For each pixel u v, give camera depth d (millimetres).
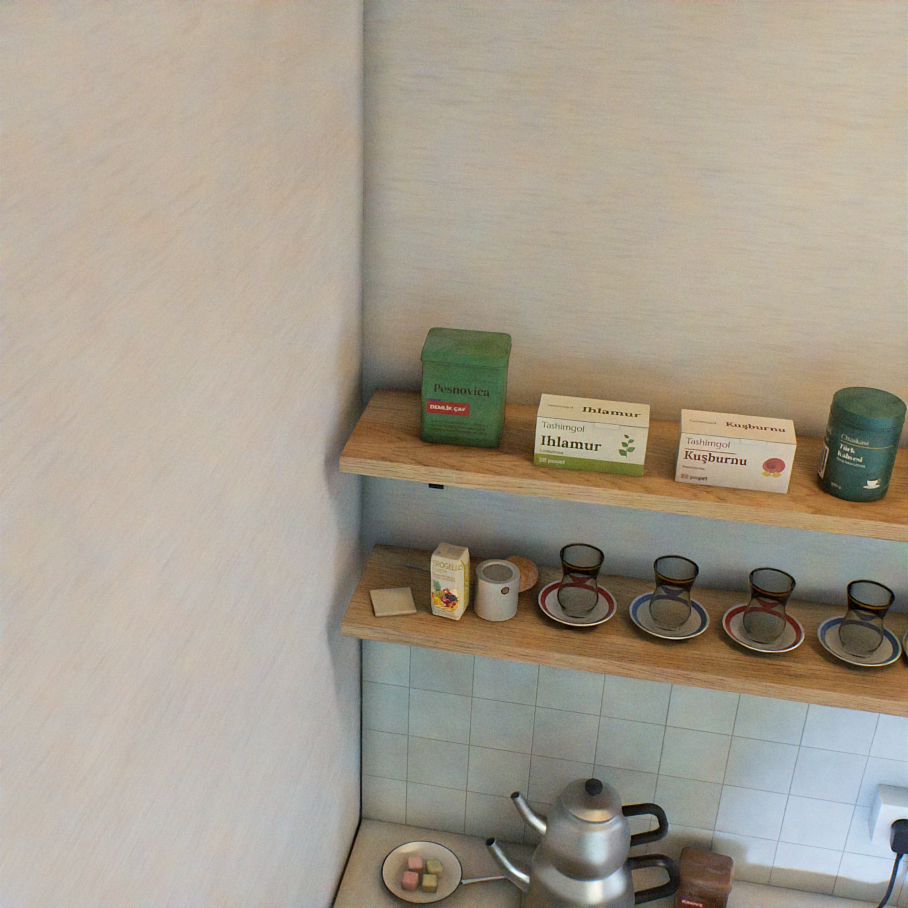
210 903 1309
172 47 943
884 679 1615
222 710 1270
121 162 878
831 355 1591
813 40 1419
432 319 1671
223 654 1250
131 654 1007
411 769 2045
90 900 983
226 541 1216
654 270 1581
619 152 1519
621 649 1652
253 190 1171
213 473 1154
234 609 1269
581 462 1541
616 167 1529
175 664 1113
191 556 1121
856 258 1526
